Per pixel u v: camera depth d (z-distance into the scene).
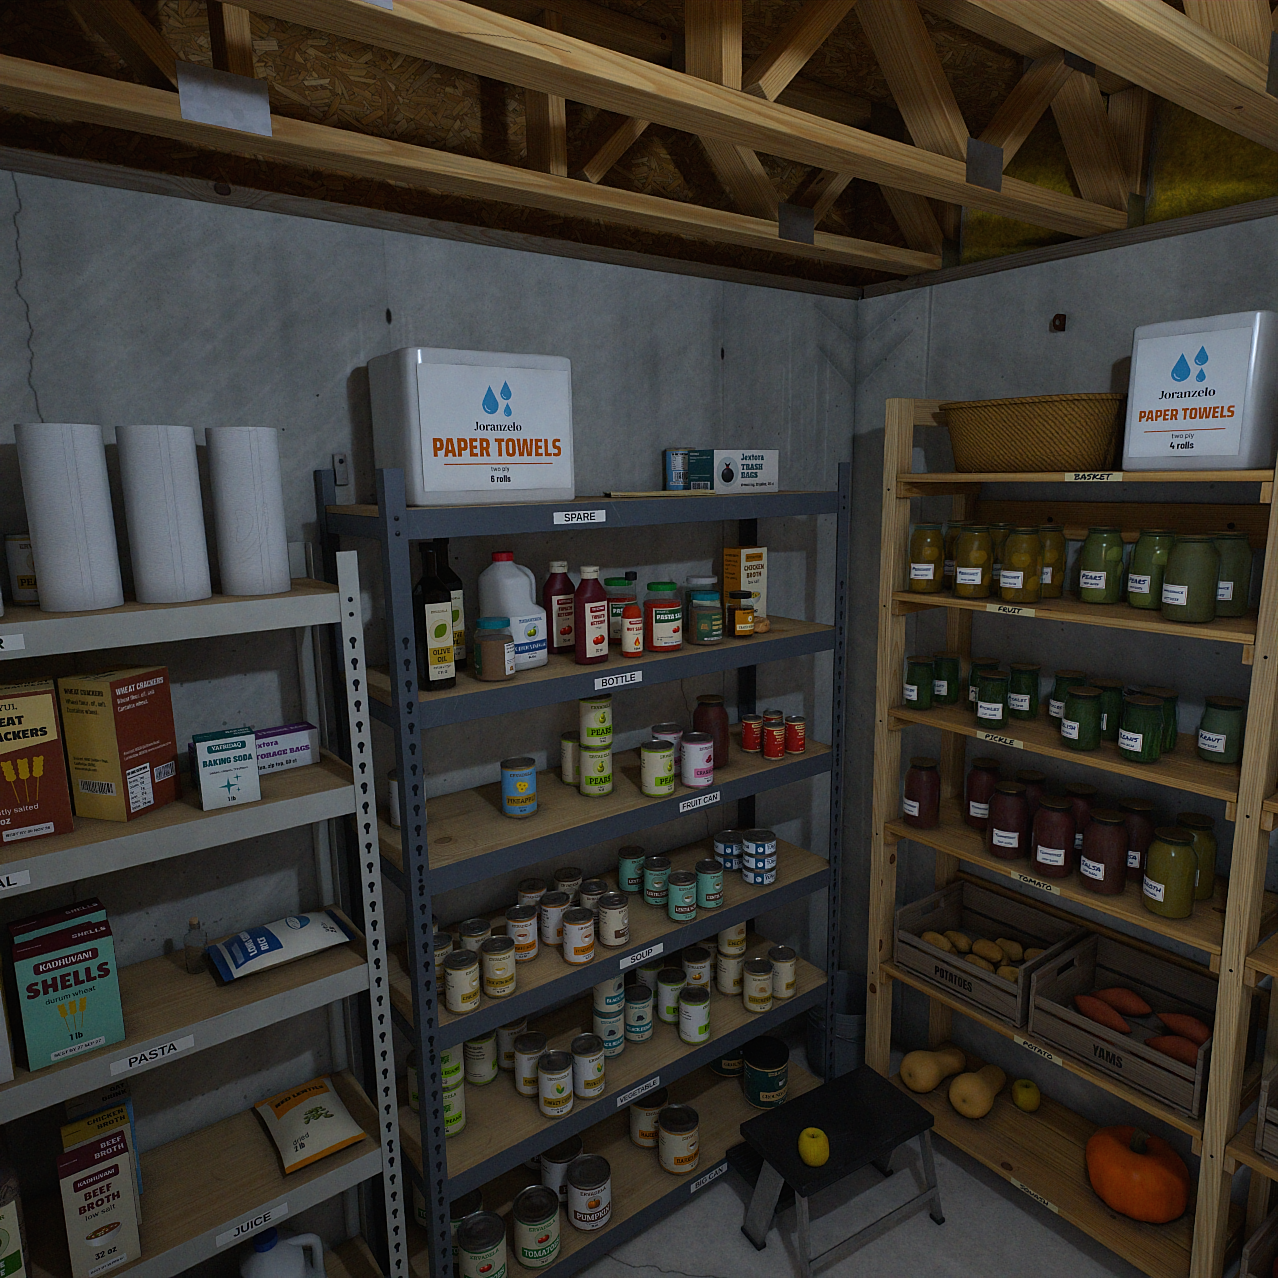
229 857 1.790
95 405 1.552
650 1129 2.298
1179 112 1.983
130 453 1.415
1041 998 2.075
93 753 1.460
